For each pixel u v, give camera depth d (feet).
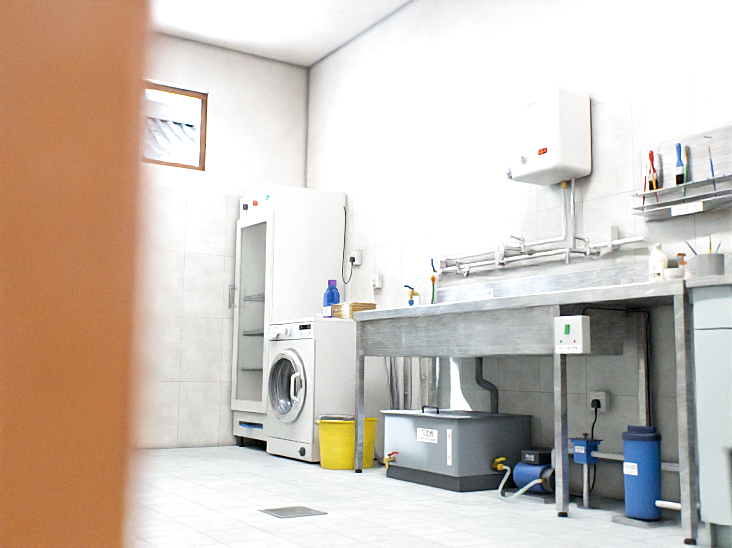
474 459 12.276
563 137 12.181
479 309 11.699
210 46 19.603
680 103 11.240
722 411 8.404
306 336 15.915
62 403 0.784
